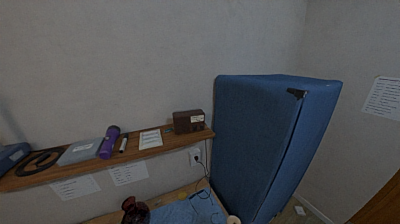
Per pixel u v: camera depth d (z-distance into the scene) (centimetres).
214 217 62.0
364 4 57.7
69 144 43.0
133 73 48.3
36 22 28.3
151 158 65.5
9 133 32.3
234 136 59.0
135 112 53.8
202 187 82.2
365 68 64.9
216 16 56.2
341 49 75.2
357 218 72.8
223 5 55.7
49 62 33.2
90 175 51.7
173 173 77.0
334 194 88.9
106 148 36.7
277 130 36.2
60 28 31.9
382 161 61.0
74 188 49.5
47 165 30.9
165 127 59.9
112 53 42.1
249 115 48.1
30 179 26.0
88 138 46.9
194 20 52.2
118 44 42.1
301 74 107.5
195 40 55.8
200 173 90.0
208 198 73.8
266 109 39.5
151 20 44.5
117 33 40.6
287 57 96.3
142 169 64.9
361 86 68.4
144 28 44.4
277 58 89.6
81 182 50.4
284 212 111.3
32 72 31.6
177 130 52.0
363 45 63.4
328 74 86.6
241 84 48.8
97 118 46.6
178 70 57.0
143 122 57.1
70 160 34.7
